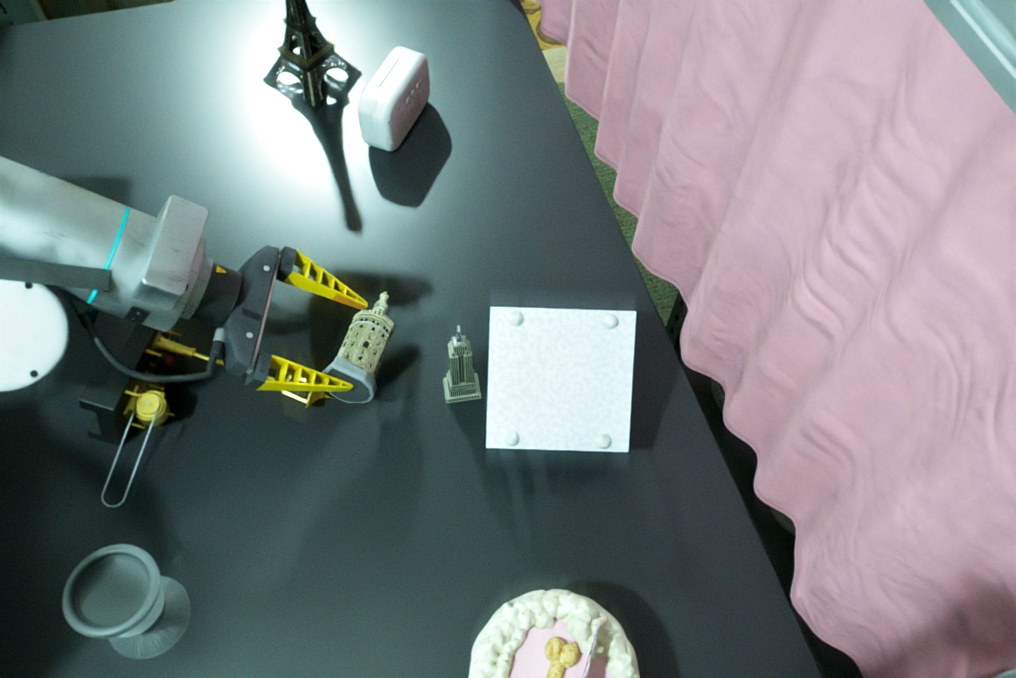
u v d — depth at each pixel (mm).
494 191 1161
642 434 980
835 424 761
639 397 1004
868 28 590
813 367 797
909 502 650
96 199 760
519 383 885
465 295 1071
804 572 864
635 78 1040
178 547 896
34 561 884
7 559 884
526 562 899
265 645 848
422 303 1062
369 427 973
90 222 741
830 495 828
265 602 870
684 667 851
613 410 892
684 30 881
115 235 750
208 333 1030
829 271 705
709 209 936
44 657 837
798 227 754
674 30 895
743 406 932
